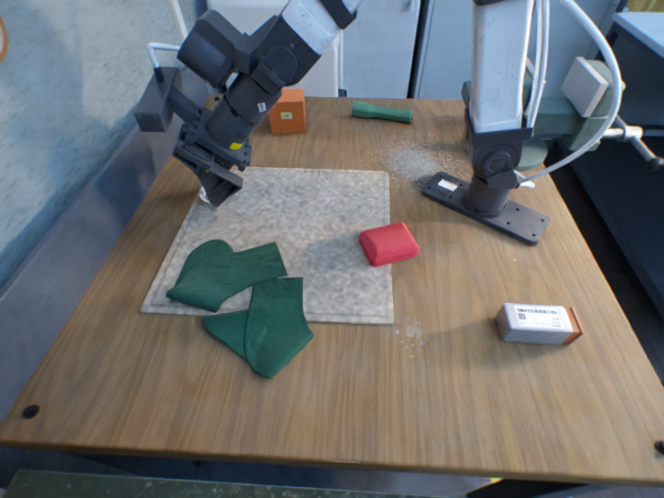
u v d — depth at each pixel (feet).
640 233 4.340
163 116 1.360
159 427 1.190
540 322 1.322
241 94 1.435
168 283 1.563
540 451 1.142
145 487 1.134
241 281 1.560
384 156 2.213
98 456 1.504
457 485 2.835
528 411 1.222
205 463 3.263
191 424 1.196
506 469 1.111
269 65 1.290
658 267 3.994
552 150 6.116
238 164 1.642
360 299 1.506
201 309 1.476
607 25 5.305
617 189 4.889
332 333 1.417
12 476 1.416
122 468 1.765
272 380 1.294
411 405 1.236
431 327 1.434
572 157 1.414
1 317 1.182
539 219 1.795
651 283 3.888
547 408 1.229
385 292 1.529
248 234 1.758
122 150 1.756
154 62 1.419
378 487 2.826
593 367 1.324
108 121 1.879
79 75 1.674
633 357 1.350
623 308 4.502
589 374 1.307
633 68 5.747
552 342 1.365
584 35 5.422
